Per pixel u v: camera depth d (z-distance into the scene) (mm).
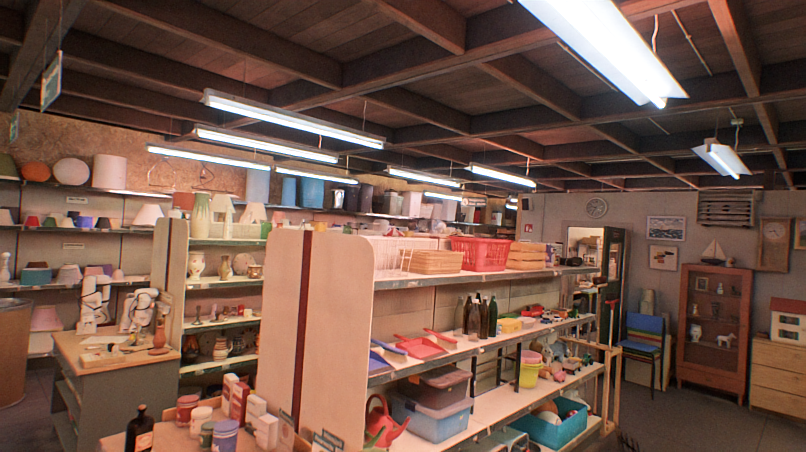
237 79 3801
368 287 1812
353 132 3472
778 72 2800
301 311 2160
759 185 6785
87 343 3261
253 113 2871
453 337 2789
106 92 4099
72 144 5403
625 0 1851
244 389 2210
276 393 2288
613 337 6141
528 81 2983
